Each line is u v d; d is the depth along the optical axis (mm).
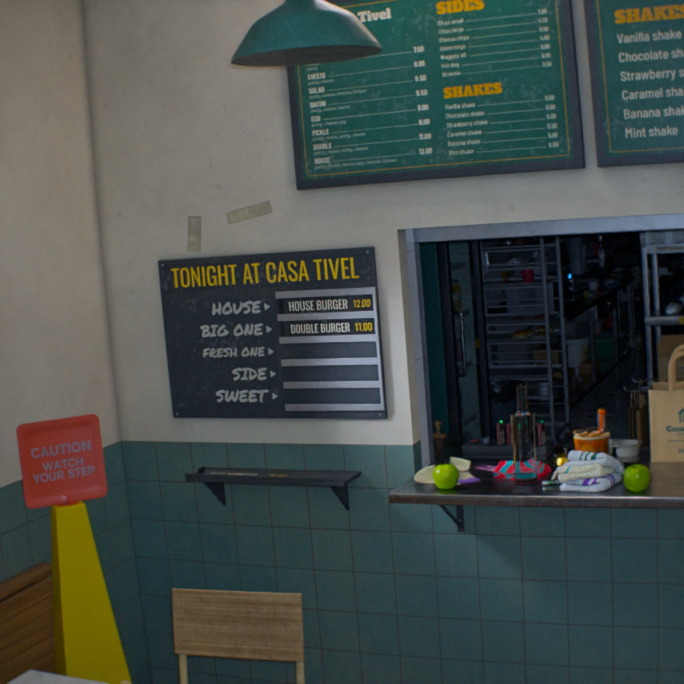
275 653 3148
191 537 4257
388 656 4006
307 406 3955
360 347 3857
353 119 3737
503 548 3778
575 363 10195
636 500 3325
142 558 4362
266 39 2229
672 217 3580
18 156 3793
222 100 3947
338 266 3846
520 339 7943
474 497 3525
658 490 3369
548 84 3469
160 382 4210
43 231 3917
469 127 3588
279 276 3937
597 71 3403
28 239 3841
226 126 3955
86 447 3457
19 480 3766
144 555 4356
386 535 3940
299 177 3842
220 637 3199
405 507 3897
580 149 3461
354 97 3724
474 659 3877
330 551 4034
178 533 4278
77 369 4083
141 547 4356
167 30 3993
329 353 3905
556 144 3488
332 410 3920
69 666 3389
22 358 3802
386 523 3933
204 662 4323
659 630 3604
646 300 5480
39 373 3884
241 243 3997
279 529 4103
